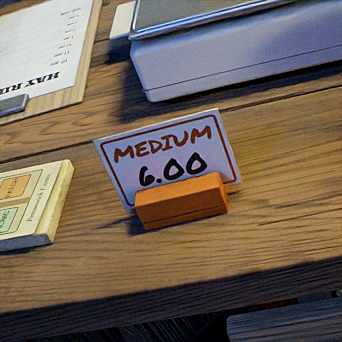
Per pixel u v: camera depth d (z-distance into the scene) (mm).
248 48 670
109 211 632
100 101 783
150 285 546
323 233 529
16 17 1044
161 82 701
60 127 769
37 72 878
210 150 572
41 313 572
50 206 641
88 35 915
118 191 600
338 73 680
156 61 687
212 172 585
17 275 605
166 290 543
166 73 694
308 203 559
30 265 610
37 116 804
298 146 616
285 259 522
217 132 561
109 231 611
